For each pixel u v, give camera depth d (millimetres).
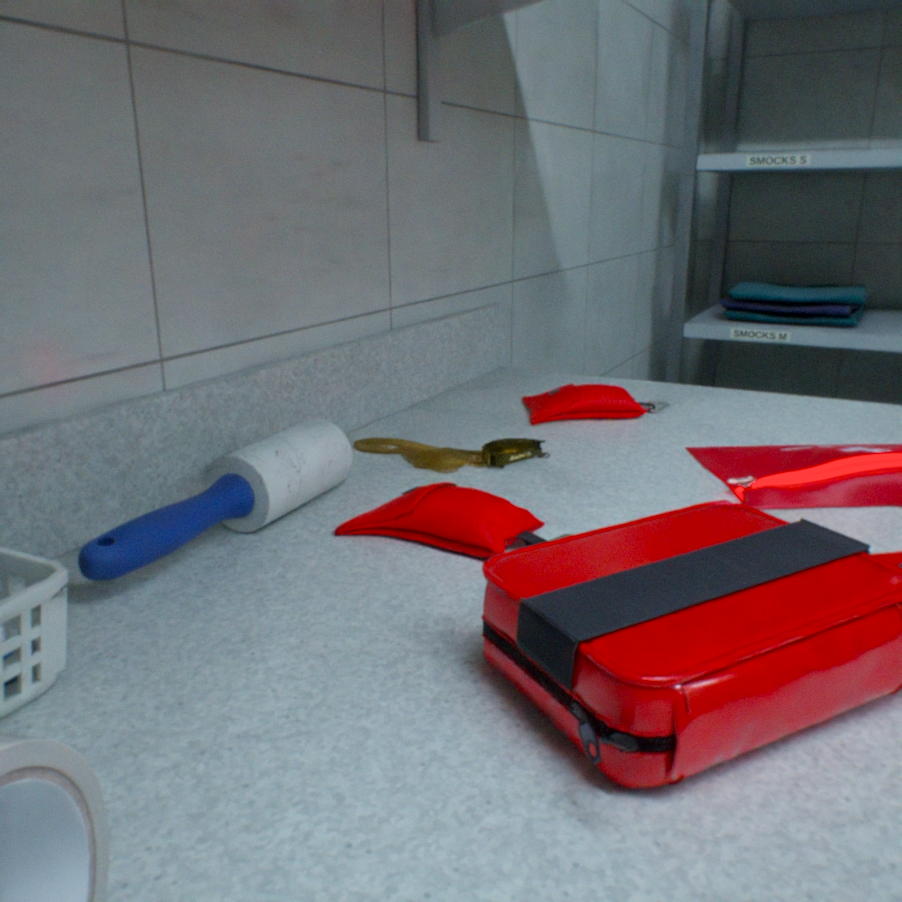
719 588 342
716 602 336
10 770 188
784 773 313
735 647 305
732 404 861
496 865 271
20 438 469
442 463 663
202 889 262
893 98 1765
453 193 913
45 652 357
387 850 278
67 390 513
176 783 310
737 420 800
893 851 276
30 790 213
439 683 372
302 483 554
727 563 364
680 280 1662
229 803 299
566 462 678
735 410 837
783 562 364
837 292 1685
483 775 313
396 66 783
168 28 544
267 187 648
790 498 579
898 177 1798
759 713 304
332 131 710
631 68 1402
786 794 302
